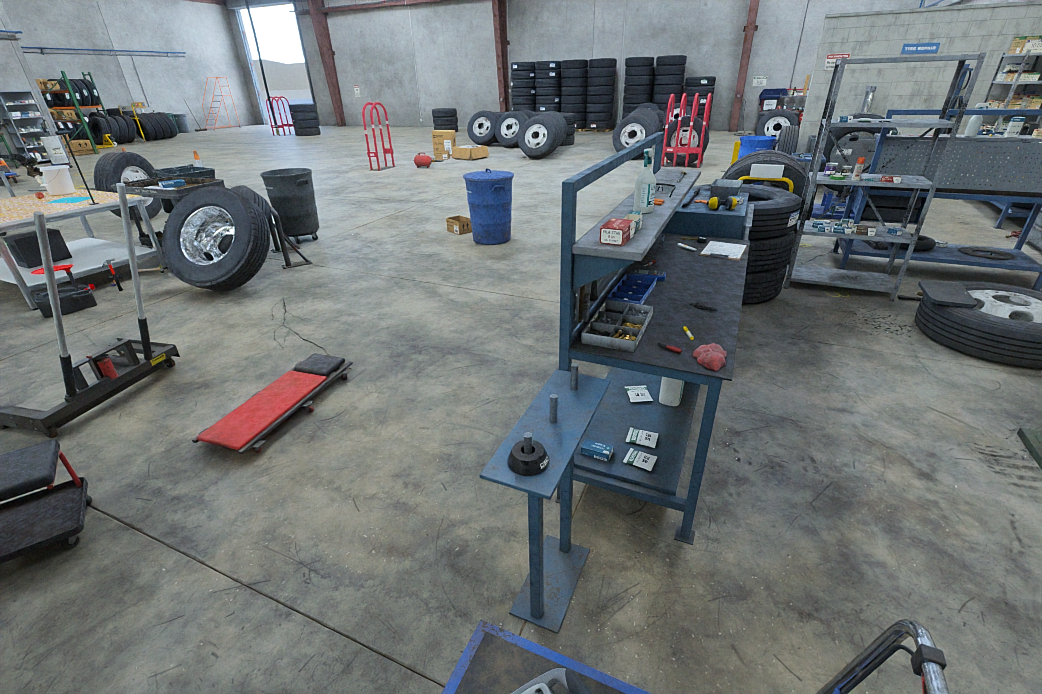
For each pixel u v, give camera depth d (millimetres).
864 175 4276
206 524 2302
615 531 2210
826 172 4273
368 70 22617
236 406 3149
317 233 6786
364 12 21452
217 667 1732
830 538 2149
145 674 1717
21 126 13696
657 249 3037
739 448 2679
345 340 3925
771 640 1768
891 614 1842
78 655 1781
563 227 1736
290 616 1892
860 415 2910
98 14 19738
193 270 4709
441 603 1925
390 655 1754
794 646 1748
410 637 1810
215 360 3688
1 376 3555
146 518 2343
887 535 2155
